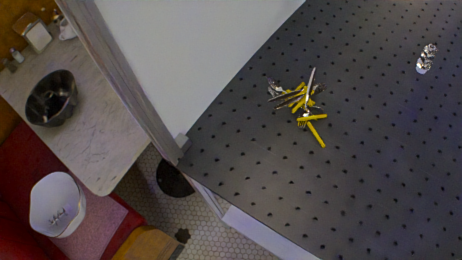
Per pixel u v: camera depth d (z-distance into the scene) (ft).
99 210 4.140
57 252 3.913
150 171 6.014
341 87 3.342
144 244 4.164
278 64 3.446
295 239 2.785
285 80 3.368
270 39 3.581
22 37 3.760
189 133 3.143
